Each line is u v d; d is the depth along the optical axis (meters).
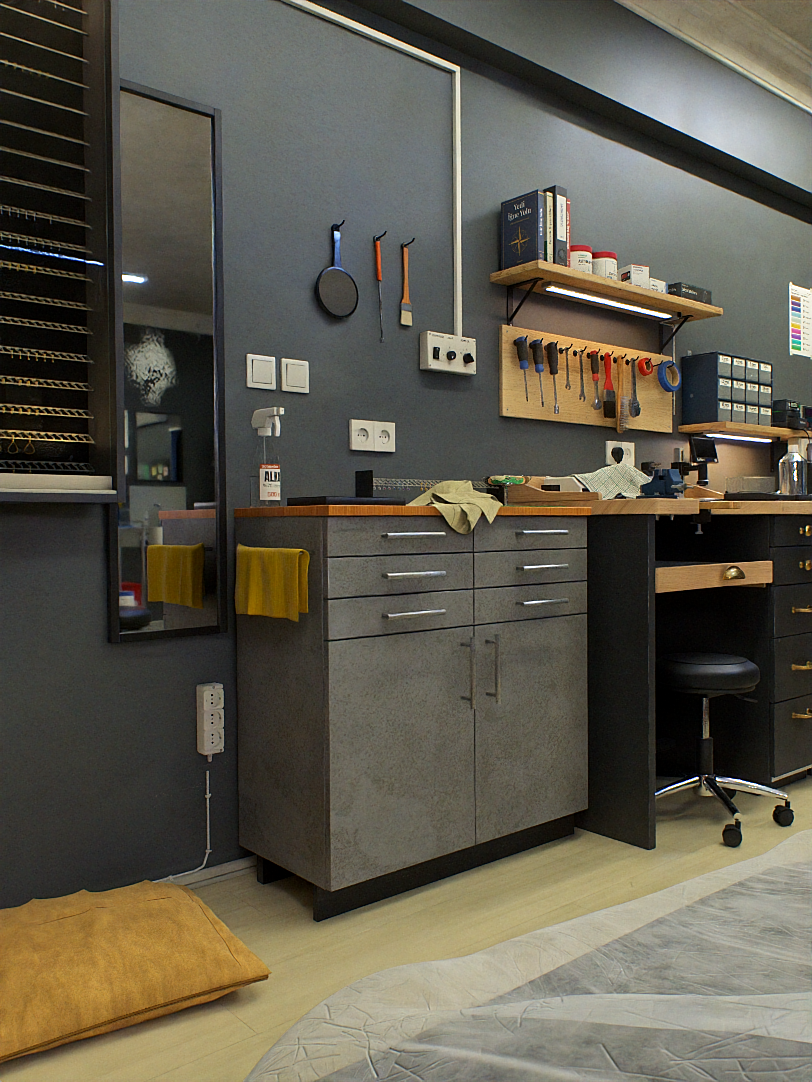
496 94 2.807
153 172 2.084
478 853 2.290
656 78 3.177
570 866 2.288
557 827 2.482
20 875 1.923
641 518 2.391
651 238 3.327
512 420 2.868
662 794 2.575
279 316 2.317
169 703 2.136
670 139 3.342
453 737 2.162
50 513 1.955
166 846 2.135
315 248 2.385
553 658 2.389
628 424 3.145
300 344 2.358
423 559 2.095
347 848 1.965
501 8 2.683
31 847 1.937
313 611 1.965
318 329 2.394
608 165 3.163
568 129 3.025
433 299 2.651
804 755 2.931
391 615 1.981
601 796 2.508
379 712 2.017
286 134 2.324
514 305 2.869
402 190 2.571
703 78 3.364
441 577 2.132
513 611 2.289
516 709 2.300
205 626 2.170
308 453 2.378
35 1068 1.452
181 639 2.153
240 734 2.216
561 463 3.021
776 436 3.650
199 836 2.189
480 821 2.223
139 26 2.071
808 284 4.086
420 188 2.614
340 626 1.947
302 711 2.006
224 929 1.742
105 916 1.711
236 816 2.253
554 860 2.329
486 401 2.794
